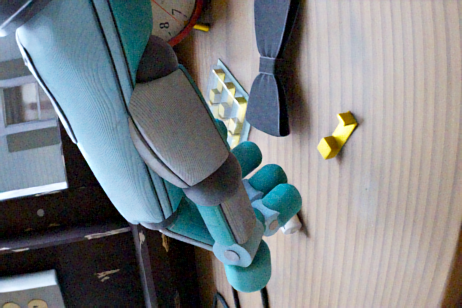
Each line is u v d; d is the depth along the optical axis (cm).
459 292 16.4
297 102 25.9
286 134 25.6
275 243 31.8
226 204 13.9
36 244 46.7
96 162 12.9
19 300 41.8
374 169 20.1
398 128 18.0
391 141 18.6
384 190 19.5
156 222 14.6
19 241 47.4
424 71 15.8
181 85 12.1
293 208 19.7
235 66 33.4
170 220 15.2
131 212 14.2
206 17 37.4
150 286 48.0
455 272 15.4
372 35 18.5
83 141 12.5
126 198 13.7
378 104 19.1
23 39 10.5
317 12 22.2
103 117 11.5
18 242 47.1
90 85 10.8
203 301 54.3
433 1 14.2
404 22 16.3
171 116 11.9
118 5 10.1
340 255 23.8
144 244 46.5
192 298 54.8
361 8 18.7
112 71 10.8
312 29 23.0
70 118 12.0
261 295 34.5
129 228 51.6
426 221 16.9
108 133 11.9
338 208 23.5
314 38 23.0
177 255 50.6
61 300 44.2
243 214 14.6
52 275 45.7
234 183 13.7
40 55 10.3
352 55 20.2
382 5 17.3
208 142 12.8
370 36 18.6
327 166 24.0
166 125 11.9
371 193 20.5
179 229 15.6
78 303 50.2
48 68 10.5
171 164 12.6
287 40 24.9
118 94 11.3
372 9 18.0
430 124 16.0
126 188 13.3
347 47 20.4
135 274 53.0
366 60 19.3
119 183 13.2
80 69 10.4
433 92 15.5
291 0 24.2
